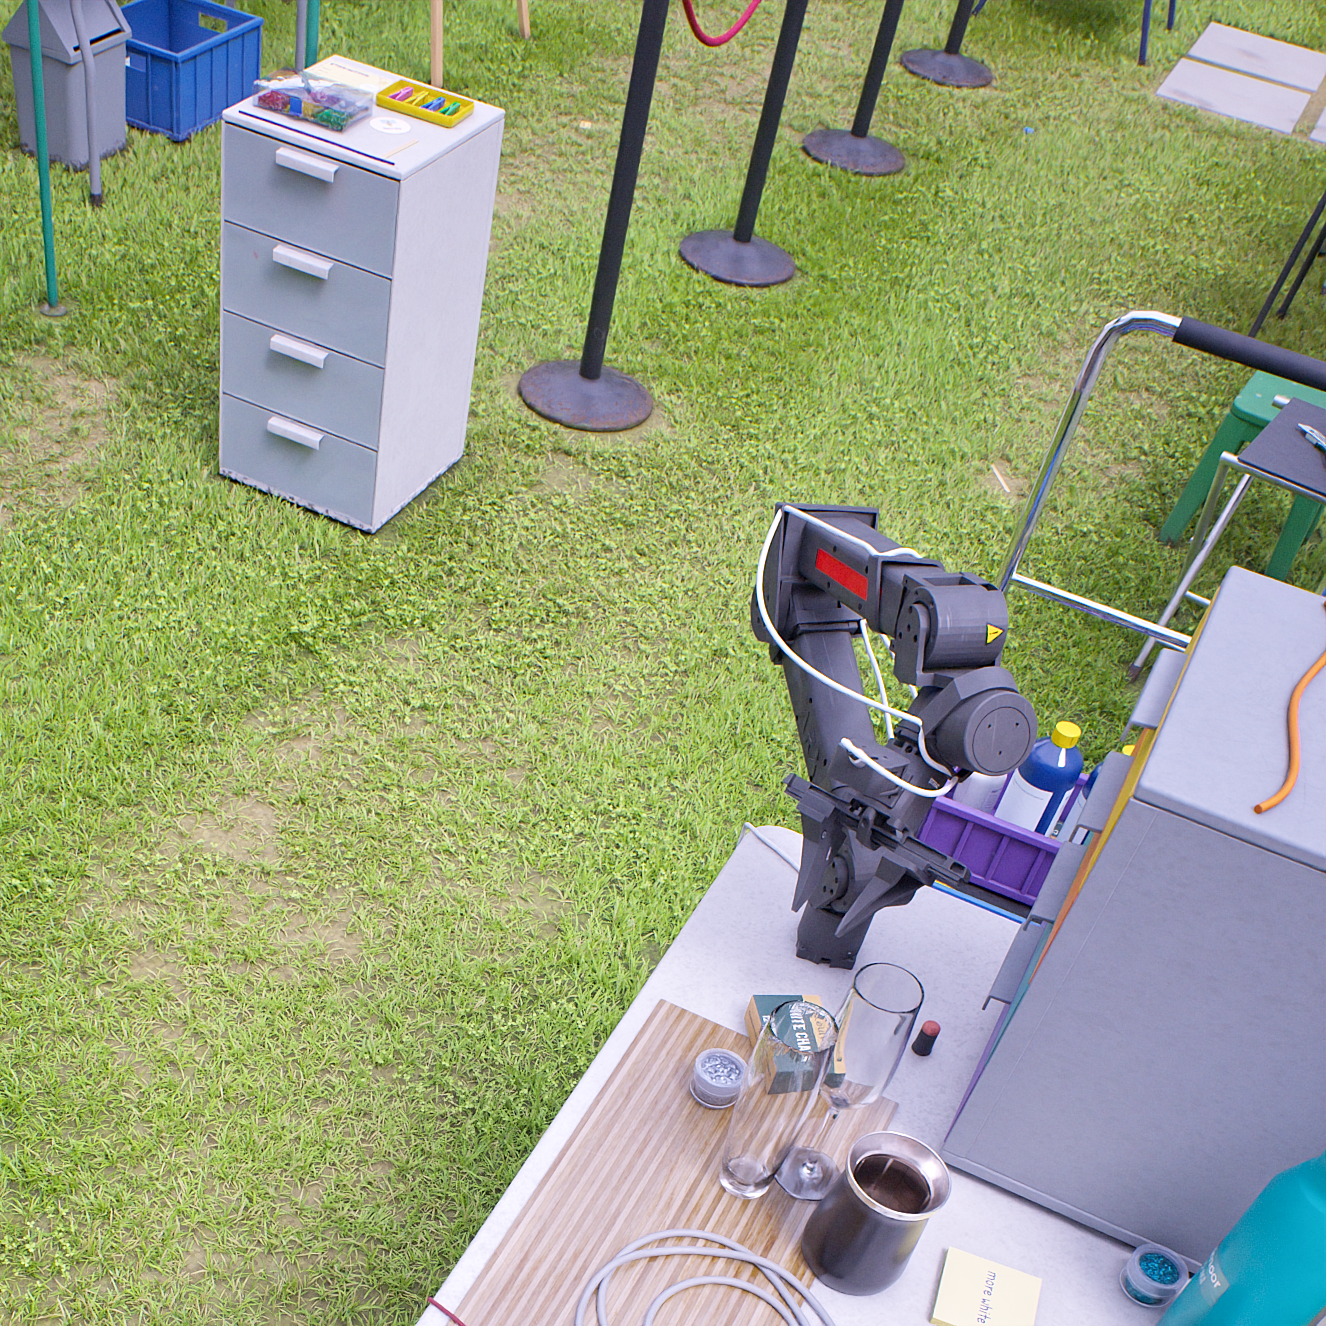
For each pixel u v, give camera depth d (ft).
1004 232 14.982
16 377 11.344
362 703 9.471
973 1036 4.946
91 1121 7.387
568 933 8.475
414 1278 6.984
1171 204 15.825
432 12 15.111
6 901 8.209
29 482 10.566
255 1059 7.750
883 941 5.165
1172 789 3.573
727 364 12.651
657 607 10.499
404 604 10.199
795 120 16.017
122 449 10.799
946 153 16.039
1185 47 18.992
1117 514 11.900
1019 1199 4.564
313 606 9.982
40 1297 6.805
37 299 12.102
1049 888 4.405
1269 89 18.334
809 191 15.052
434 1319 4.096
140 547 10.268
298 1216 7.212
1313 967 3.682
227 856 8.585
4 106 14.167
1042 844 7.810
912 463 12.011
